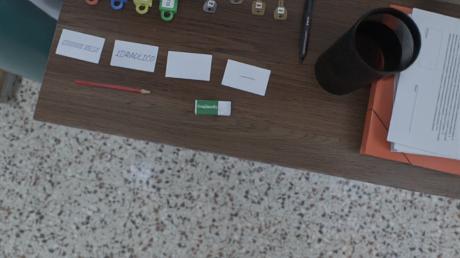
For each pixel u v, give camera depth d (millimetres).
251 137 328
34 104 785
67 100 331
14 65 494
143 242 749
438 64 295
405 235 754
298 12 344
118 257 744
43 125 779
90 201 759
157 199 760
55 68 335
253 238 751
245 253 747
